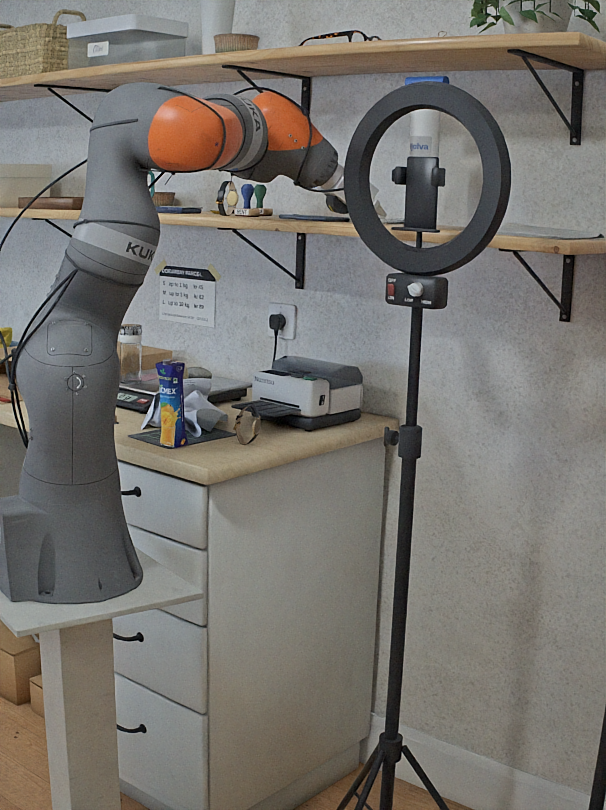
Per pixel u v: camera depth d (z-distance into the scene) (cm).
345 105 225.9
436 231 161.4
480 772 226.3
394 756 183.6
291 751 221.0
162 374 193.5
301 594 214.4
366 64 202.9
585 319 197.4
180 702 199.9
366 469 225.4
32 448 160.4
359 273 230.4
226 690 200.3
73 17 280.6
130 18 227.1
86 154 284.2
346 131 226.8
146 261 162.3
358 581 230.2
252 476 196.2
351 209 172.0
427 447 225.5
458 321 215.9
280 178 240.8
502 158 153.3
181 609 195.2
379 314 228.5
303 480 208.7
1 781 230.7
